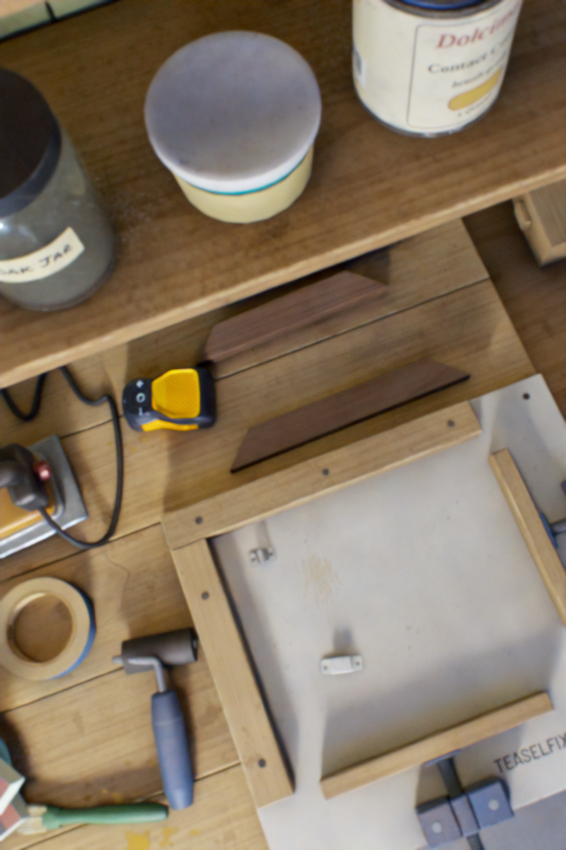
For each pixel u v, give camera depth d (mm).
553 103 601
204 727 911
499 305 1019
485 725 848
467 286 1032
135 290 583
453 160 594
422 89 550
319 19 633
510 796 856
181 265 586
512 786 858
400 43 517
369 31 530
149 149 612
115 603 953
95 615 951
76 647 918
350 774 844
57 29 647
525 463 947
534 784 857
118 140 616
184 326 1039
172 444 999
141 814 871
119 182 607
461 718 879
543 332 1069
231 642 886
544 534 895
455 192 587
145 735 912
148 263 588
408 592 917
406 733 879
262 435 975
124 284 585
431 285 1032
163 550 965
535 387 970
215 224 592
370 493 949
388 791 865
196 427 992
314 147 604
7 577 969
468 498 940
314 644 909
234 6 641
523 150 592
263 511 921
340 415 975
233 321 1016
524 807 1683
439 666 894
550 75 607
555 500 933
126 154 613
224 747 904
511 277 1092
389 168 595
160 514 977
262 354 1022
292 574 931
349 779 843
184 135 534
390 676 895
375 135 603
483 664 892
